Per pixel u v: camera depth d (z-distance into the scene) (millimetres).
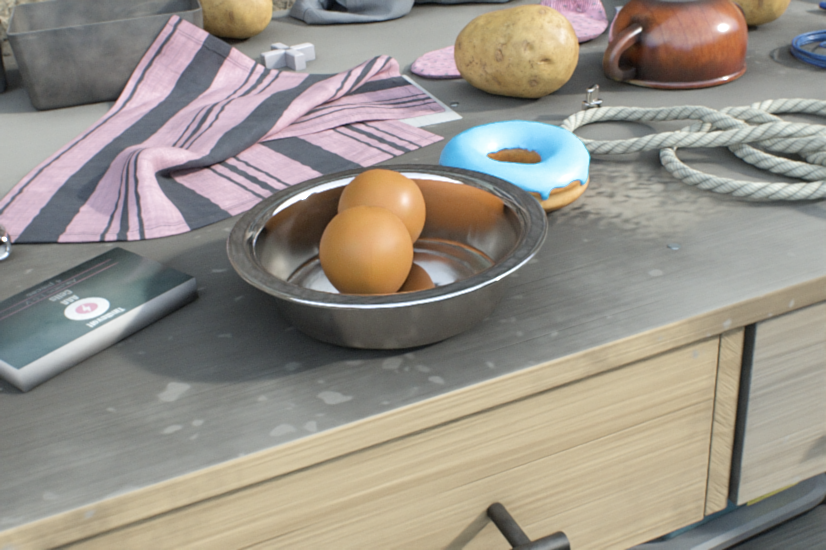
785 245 593
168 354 531
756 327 569
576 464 555
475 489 532
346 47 1000
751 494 630
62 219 681
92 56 871
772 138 693
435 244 610
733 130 693
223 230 657
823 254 581
